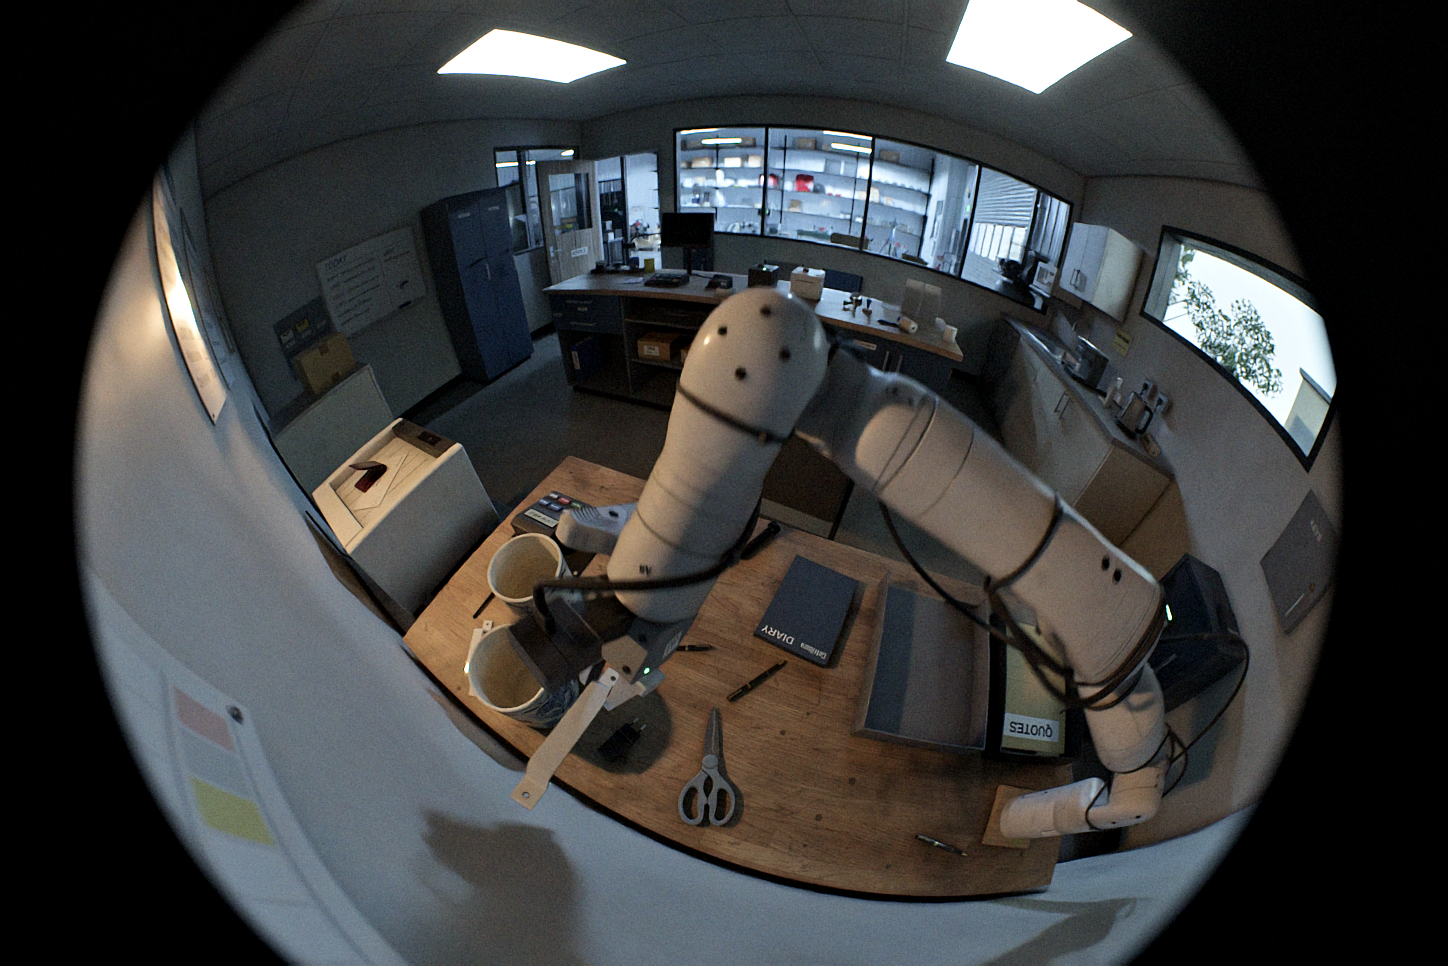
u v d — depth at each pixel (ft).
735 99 7.347
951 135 5.657
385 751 0.520
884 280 9.976
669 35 3.338
